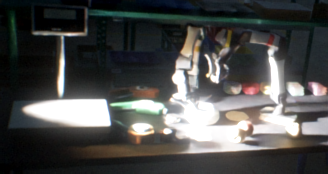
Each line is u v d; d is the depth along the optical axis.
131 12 2.453
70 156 2.078
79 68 5.036
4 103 2.455
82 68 5.047
